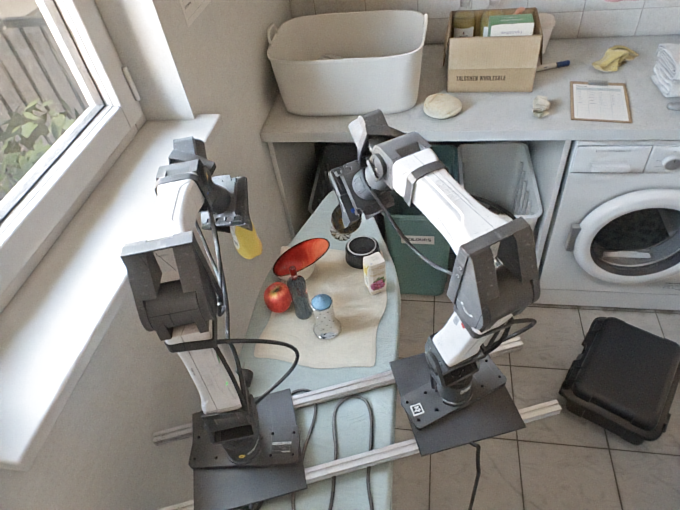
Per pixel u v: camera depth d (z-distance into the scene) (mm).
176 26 1130
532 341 2036
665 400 1645
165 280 1117
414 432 909
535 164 2038
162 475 1131
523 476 1682
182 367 1207
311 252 1225
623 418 1644
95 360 891
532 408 922
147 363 1056
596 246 1941
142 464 1049
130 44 1108
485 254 588
